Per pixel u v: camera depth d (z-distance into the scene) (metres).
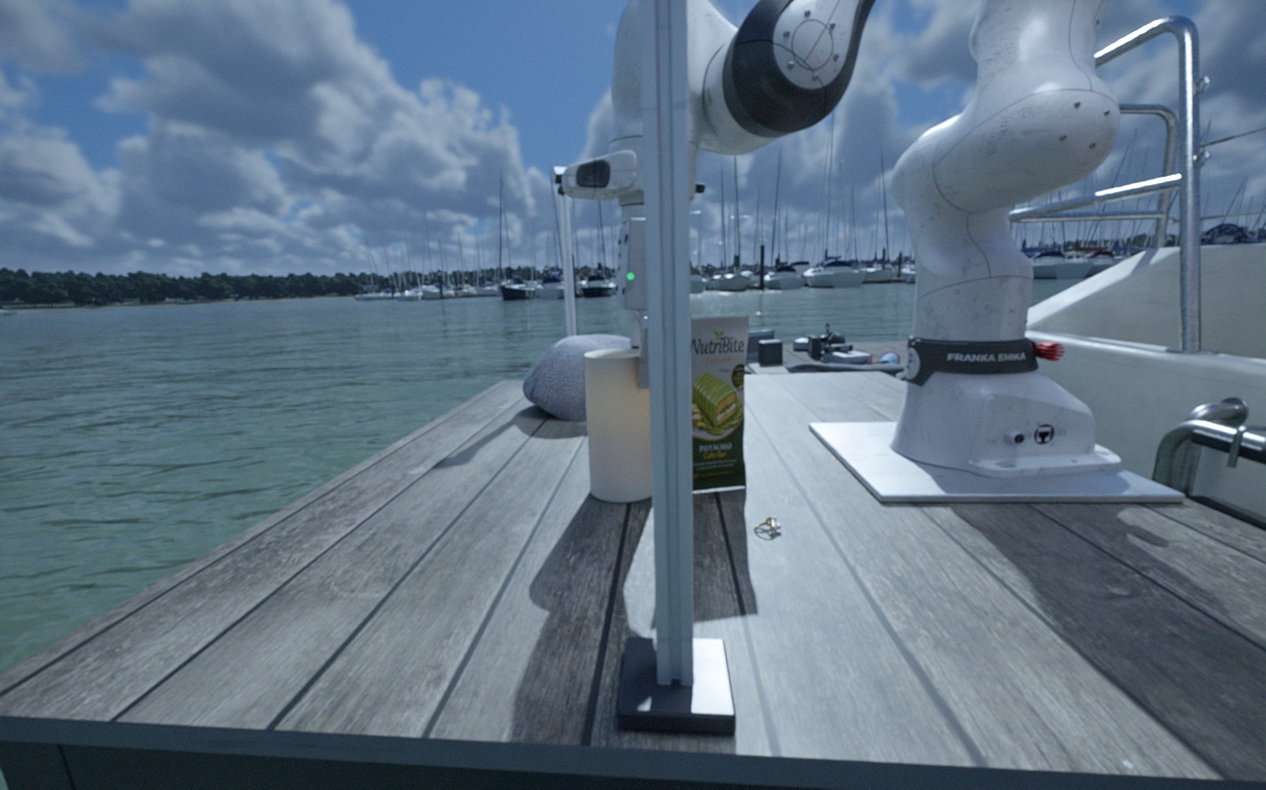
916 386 0.619
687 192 0.229
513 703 0.292
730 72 0.414
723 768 0.257
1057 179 0.470
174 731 0.288
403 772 0.291
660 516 0.263
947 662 0.308
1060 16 0.489
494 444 0.786
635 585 0.401
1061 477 0.547
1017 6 0.507
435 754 0.273
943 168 0.557
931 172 0.578
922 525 0.476
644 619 0.360
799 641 0.331
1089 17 0.490
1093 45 0.496
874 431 0.736
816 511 0.514
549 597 0.390
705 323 0.538
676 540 0.270
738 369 0.542
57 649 0.355
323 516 0.553
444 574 0.428
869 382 1.119
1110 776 0.237
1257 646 0.310
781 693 0.290
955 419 0.581
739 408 0.552
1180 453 0.810
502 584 0.410
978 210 0.573
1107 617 0.341
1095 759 0.244
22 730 0.300
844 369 2.586
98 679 0.325
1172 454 0.787
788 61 0.389
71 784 0.320
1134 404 0.958
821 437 0.726
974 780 0.244
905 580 0.392
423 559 0.454
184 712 0.295
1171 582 0.376
